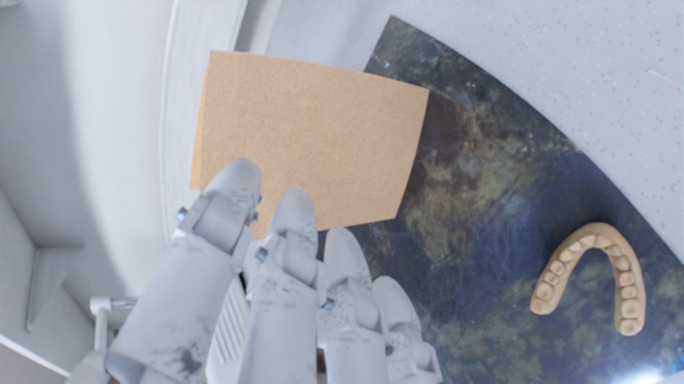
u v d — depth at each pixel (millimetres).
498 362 160
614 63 98
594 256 114
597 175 112
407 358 64
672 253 79
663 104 81
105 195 484
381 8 233
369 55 253
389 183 214
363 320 67
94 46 296
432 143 203
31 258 401
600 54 103
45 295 389
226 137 133
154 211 591
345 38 279
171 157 478
